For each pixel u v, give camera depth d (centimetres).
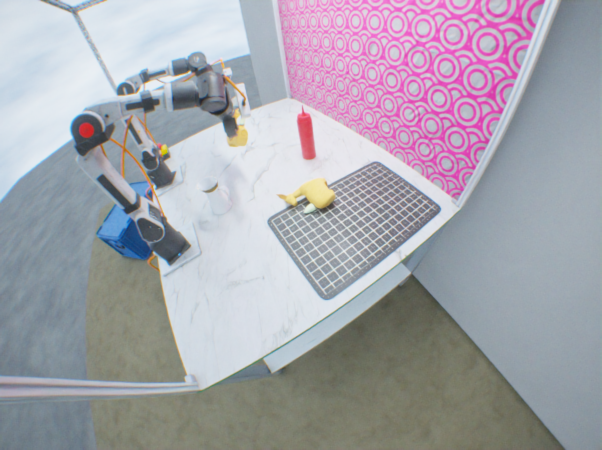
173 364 90.1
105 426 58.8
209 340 40.0
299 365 93.6
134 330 99.9
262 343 40.0
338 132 87.4
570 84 22.7
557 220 38.3
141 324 102.9
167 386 25.3
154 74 44.6
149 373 84.7
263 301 45.8
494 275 66.3
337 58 68.7
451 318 102.2
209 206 64.8
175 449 60.3
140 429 63.1
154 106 28.8
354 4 46.7
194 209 64.5
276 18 77.7
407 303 110.2
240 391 84.6
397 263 50.2
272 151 81.2
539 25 18.0
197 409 76.3
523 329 59.7
